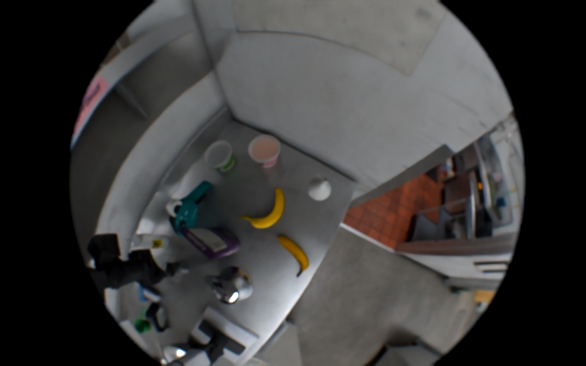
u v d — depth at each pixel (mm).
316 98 315
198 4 109
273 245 422
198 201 424
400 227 1324
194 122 435
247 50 252
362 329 859
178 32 71
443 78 104
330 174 527
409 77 149
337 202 488
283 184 502
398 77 163
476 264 340
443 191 1549
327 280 1110
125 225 248
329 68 226
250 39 218
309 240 435
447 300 822
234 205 463
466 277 604
